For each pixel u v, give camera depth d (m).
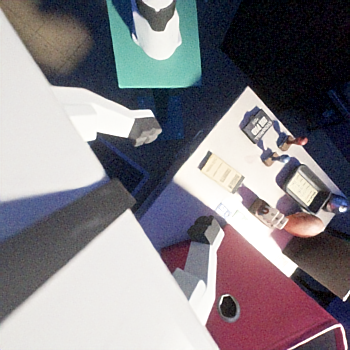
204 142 0.393
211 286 0.061
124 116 0.063
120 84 0.448
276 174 0.448
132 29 0.438
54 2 1.019
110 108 0.059
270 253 0.475
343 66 0.826
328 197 0.462
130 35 0.439
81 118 0.050
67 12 1.039
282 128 0.435
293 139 0.426
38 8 1.006
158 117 1.069
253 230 0.453
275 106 1.402
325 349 0.197
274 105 1.400
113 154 1.194
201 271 0.066
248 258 0.277
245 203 0.438
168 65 0.469
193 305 0.052
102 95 1.136
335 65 0.844
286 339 0.153
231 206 0.430
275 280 0.220
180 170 0.389
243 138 0.414
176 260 0.330
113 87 1.145
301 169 0.452
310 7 0.712
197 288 0.056
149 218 0.386
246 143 0.418
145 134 0.072
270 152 0.436
